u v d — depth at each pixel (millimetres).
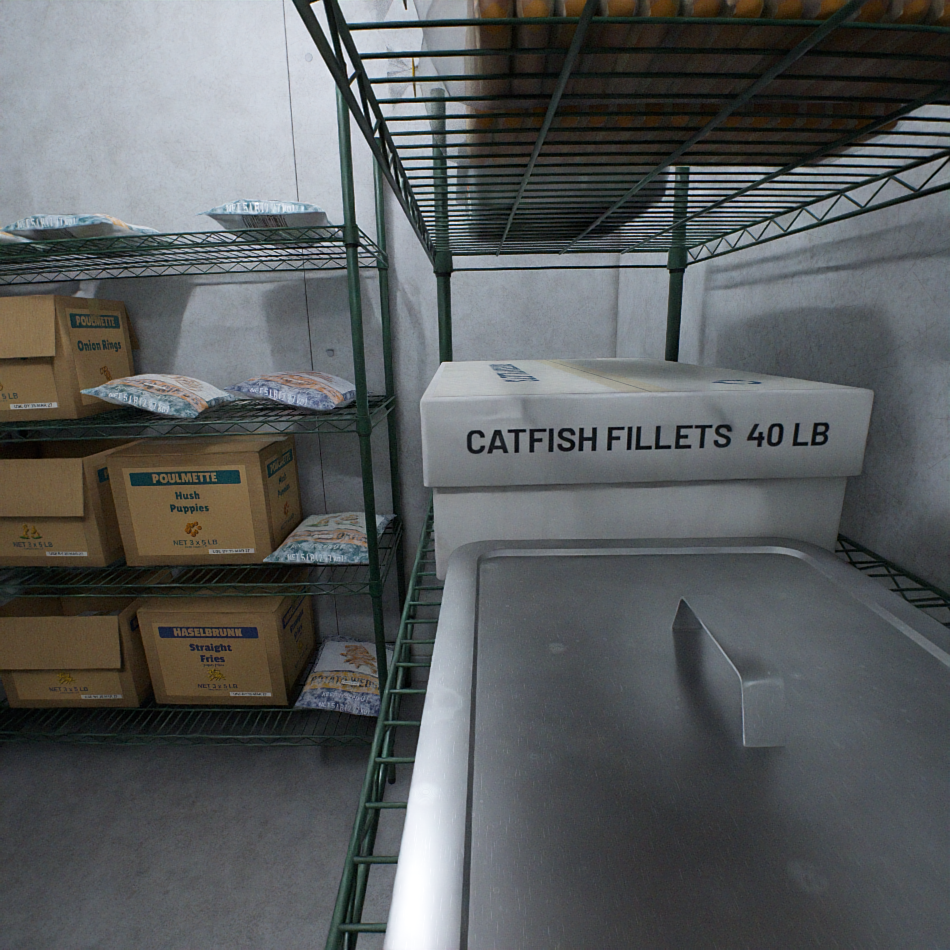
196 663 1501
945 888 141
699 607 252
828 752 193
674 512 467
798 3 242
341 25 234
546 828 168
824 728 205
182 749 1588
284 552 1334
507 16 253
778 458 449
